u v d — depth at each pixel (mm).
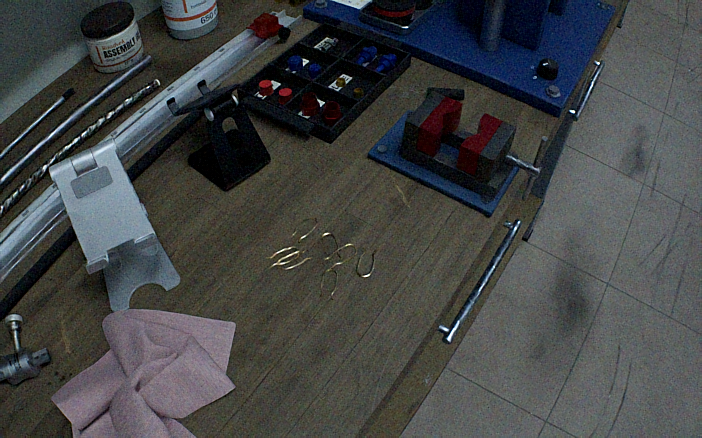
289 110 623
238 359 460
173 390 416
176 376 418
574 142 1905
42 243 535
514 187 579
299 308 492
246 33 758
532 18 672
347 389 444
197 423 423
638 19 2512
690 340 1399
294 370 454
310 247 533
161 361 414
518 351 1412
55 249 515
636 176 1804
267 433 419
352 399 438
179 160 607
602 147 1892
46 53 693
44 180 592
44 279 507
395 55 697
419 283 507
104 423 416
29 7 627
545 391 1336
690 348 1383
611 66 2218
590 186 1773
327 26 739
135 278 505
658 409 1277
